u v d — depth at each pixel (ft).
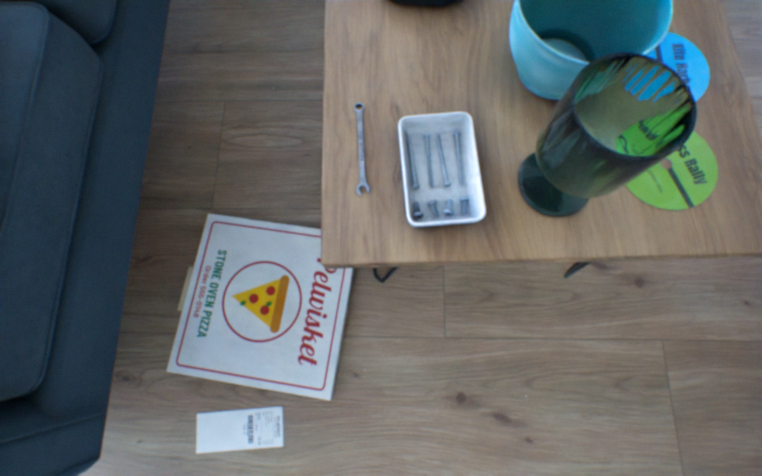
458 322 2.875
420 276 2.965
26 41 1.795
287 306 2.781
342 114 1.650
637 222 1.498
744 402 2.684
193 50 3.527
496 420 2.706
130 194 2.445
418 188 1.538
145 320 2.950
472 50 1.707
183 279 3.017
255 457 2.697
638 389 2.724
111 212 2.279
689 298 2.862
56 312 1.880
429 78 1.679
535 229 1.504
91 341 2.131
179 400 2.803
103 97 2.243
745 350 2.764
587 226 1.501
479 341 2.837
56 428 1.858
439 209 1.522
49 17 1.847
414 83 1.676
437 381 2.781
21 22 1.812
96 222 2.163
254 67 3.461
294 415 2.755
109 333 2.268
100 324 2.197
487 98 1.647
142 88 2.554
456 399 2.747
